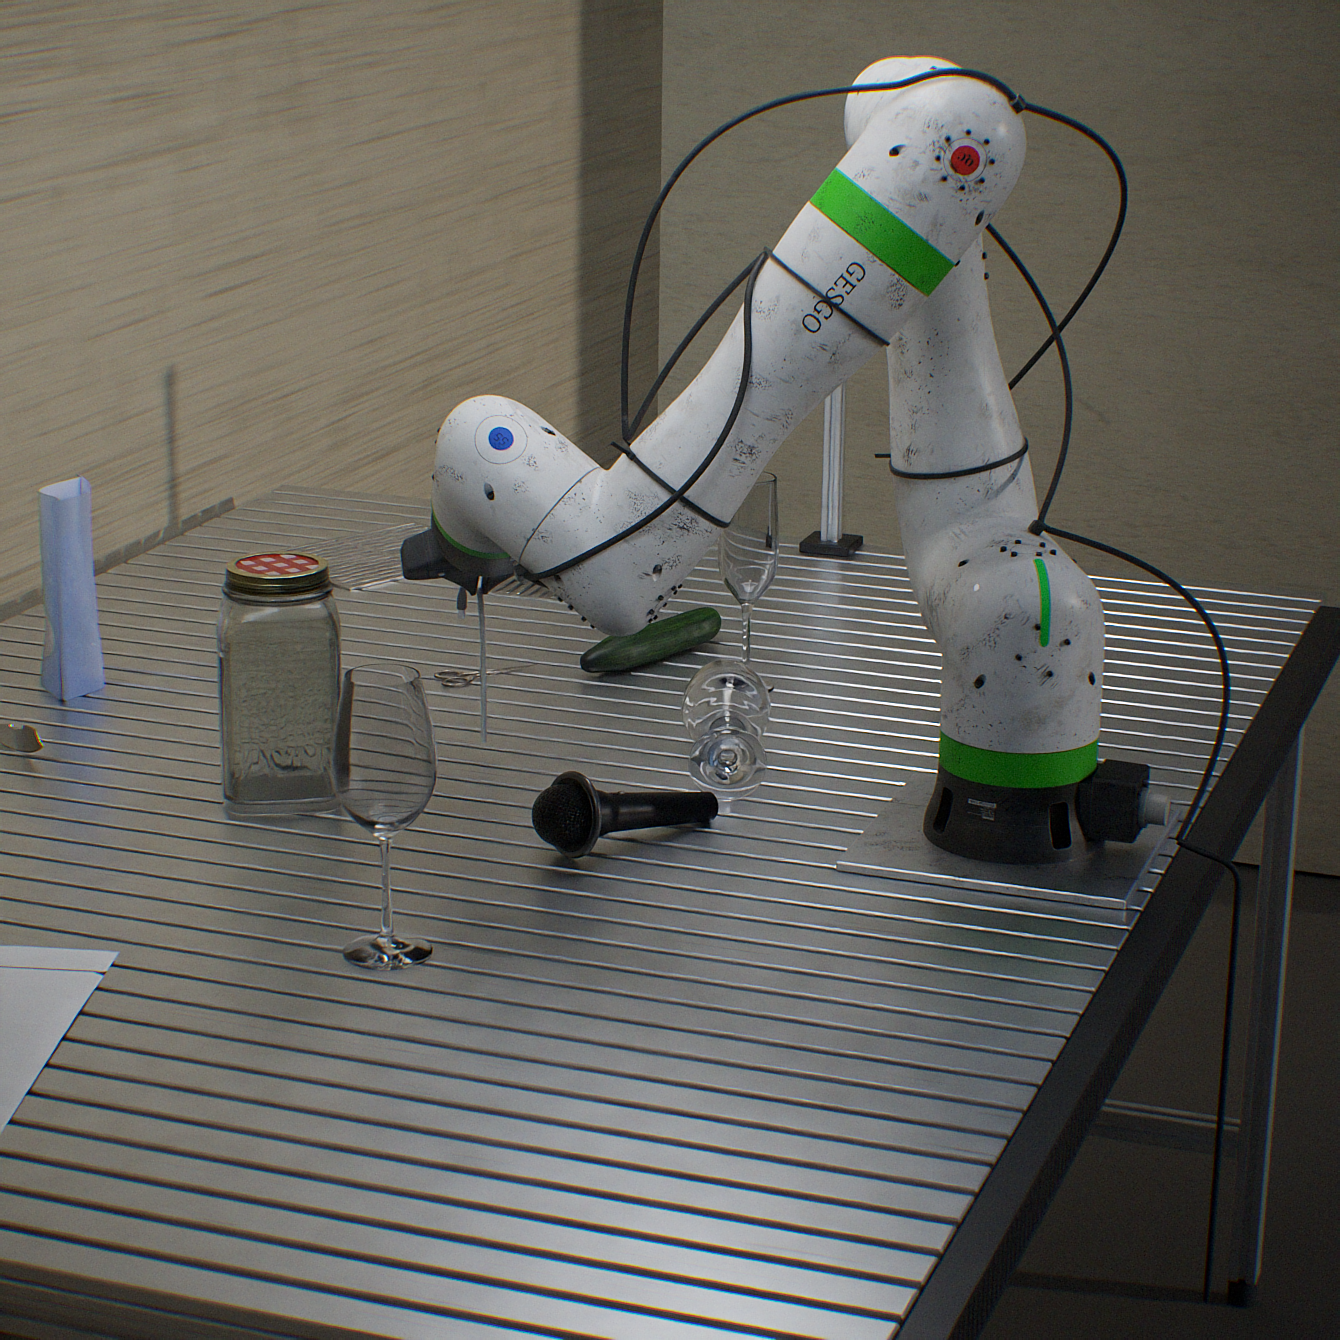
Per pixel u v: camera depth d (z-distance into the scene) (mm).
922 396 2688
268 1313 1861
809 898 2535
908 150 2429
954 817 2614
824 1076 2205
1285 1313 3677
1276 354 4863
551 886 2551
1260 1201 3644
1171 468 4972
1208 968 4704
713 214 5128
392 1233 1963
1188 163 4830
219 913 2480
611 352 5027
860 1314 1881
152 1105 2136
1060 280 4953
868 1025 2290
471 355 4508
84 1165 2047
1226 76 4772
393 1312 1865
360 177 4102
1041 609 2537
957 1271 1933
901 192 2430
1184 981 4653
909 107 2440
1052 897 2537
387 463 4285
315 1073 2192
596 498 2508
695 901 2525
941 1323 1870
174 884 2539
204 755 2854
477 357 4529
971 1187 2039
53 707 2987
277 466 3978
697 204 5133
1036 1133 2126
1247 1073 3606
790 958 2412
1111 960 2421
